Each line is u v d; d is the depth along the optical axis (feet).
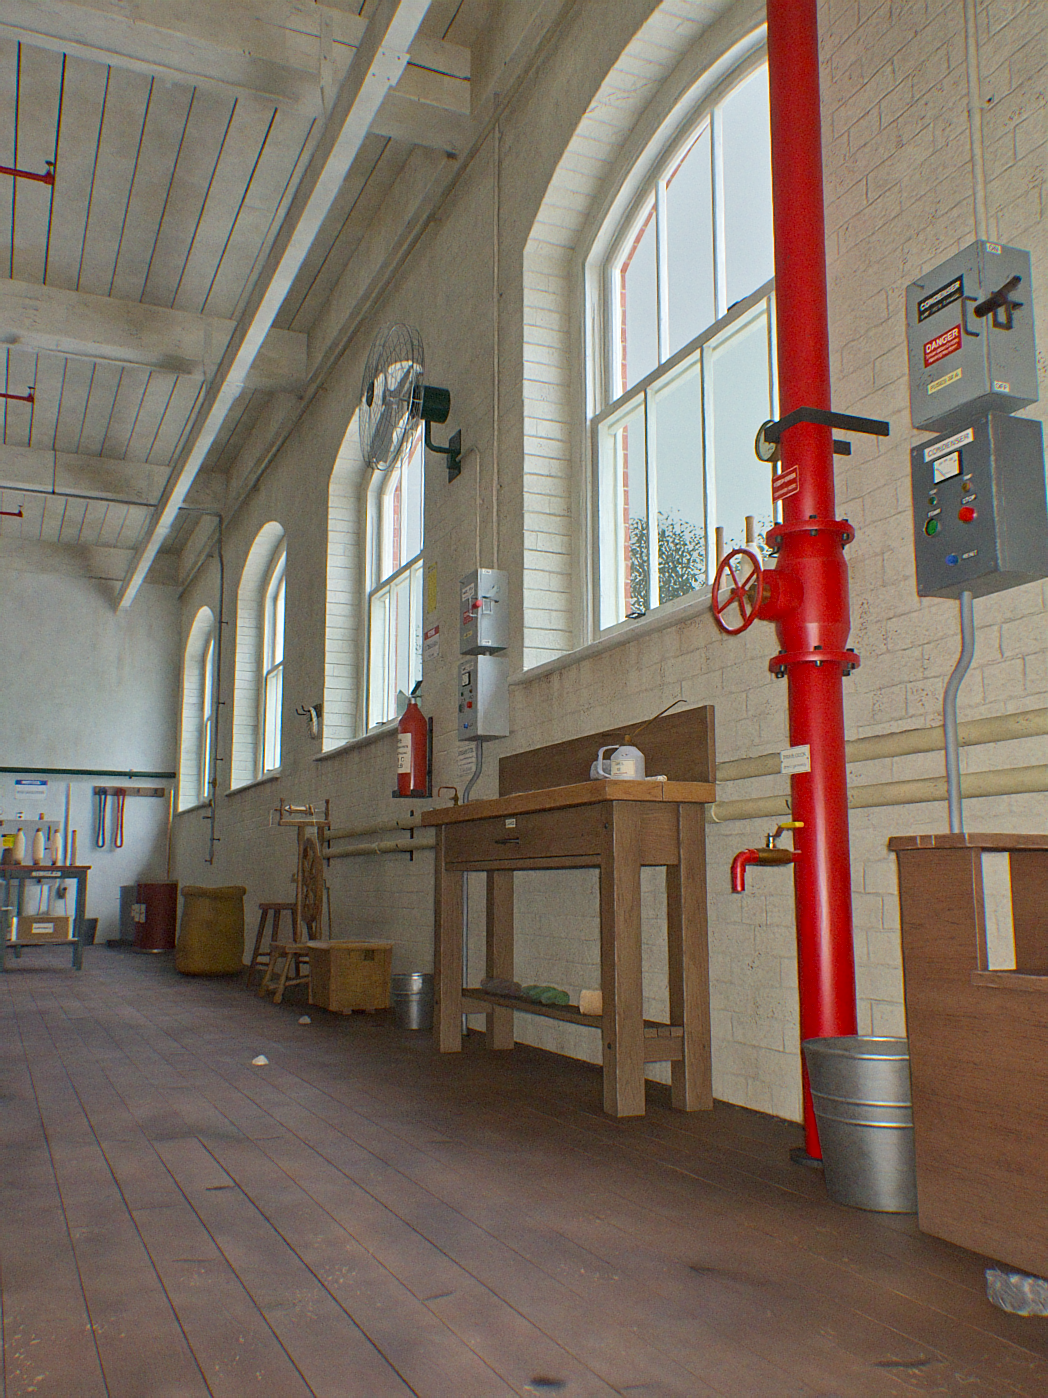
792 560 8.477
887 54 9.123
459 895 13.557
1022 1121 5.796
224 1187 7.309
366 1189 7.233
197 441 26.116
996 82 8.075
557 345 15.549
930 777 8.219
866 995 8.681
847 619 8.443
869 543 8.946
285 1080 11.365
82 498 33.120
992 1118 5.966
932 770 8.206
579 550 14.958
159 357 25.067
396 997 15.611
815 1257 5.924
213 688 36.024
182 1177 7.556
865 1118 6.781
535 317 15.479
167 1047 13.774
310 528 25.644
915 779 8.126
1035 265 7.657
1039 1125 5.704
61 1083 11.255
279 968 25.803
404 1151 8.278
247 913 29.308
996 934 7.608
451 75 17.191
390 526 24.324
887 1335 4.897
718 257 13.033
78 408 30.262
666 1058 9.796
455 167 18.240
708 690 10.849
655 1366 4.567
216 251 22.835
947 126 8.475
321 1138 8.713
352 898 20.999
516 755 13.894
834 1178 6.951
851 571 9.116
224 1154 8.201
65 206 21.377
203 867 35.697
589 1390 4.351
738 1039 10.103
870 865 8.722
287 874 25.662
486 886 13.941
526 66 15.317
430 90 17.019
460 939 13.489
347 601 24.169
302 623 25.802
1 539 41.193
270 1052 13.311
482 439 16.499
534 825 11.338
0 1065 12.426
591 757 12.140
